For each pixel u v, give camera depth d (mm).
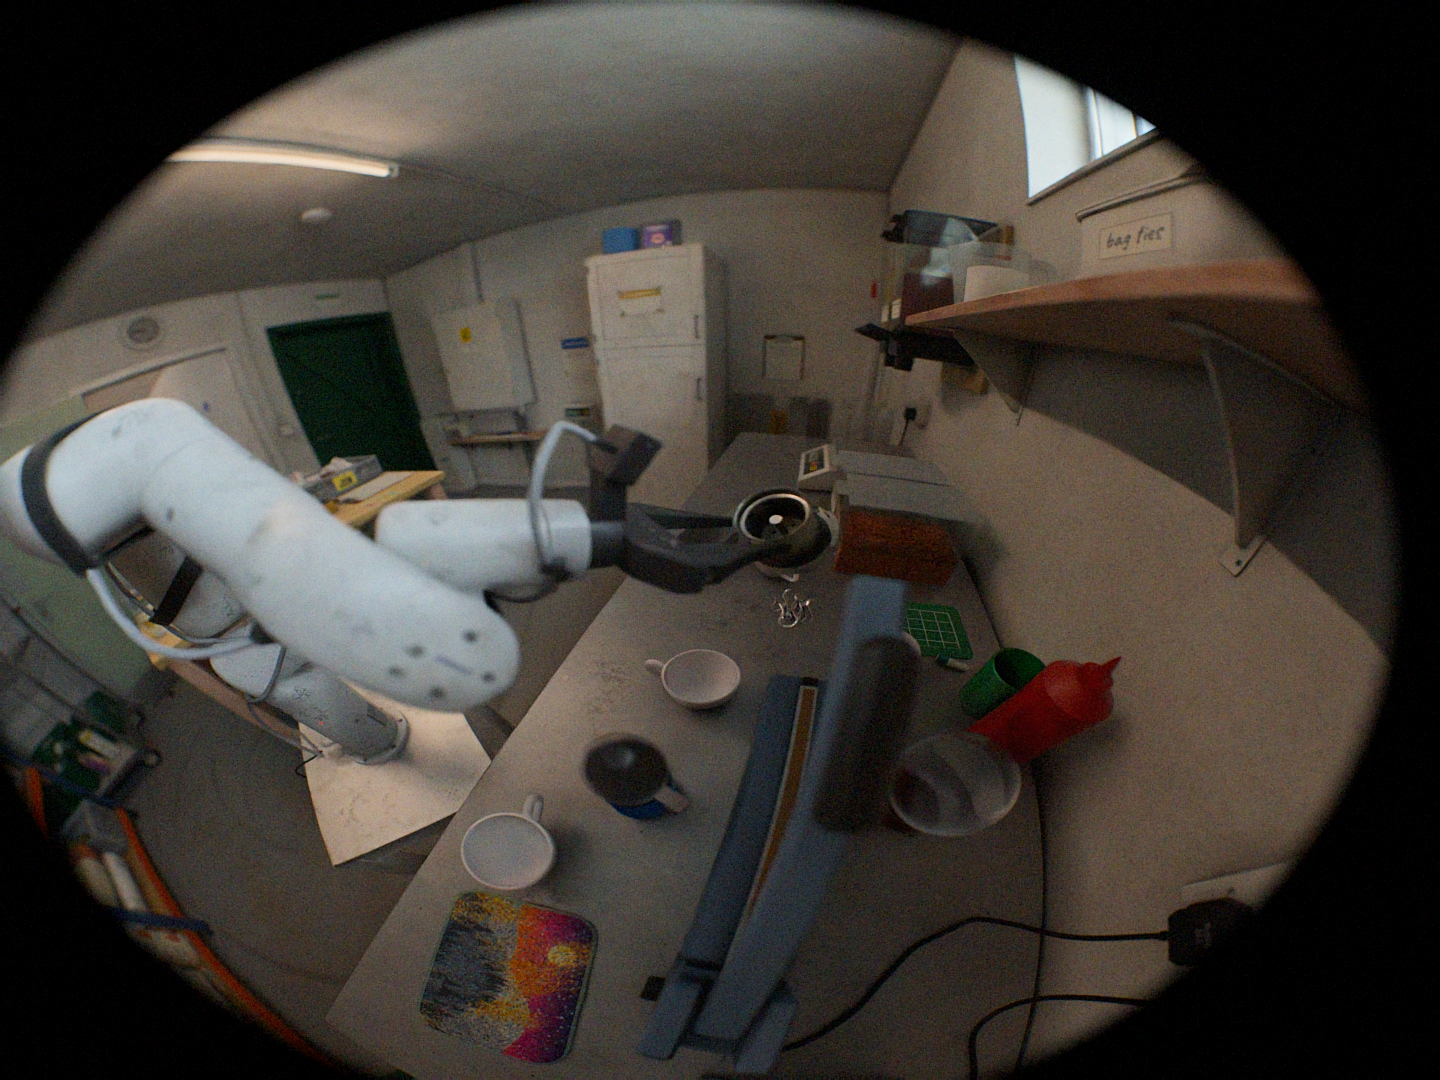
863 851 266
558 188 1129
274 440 1804
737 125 622
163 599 177
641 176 1084
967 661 464
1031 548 473
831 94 368
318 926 451
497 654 173
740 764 369
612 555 278
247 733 1046
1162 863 94
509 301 1977
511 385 2328
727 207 1353
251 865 551
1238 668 117
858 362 1872
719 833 300
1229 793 79
